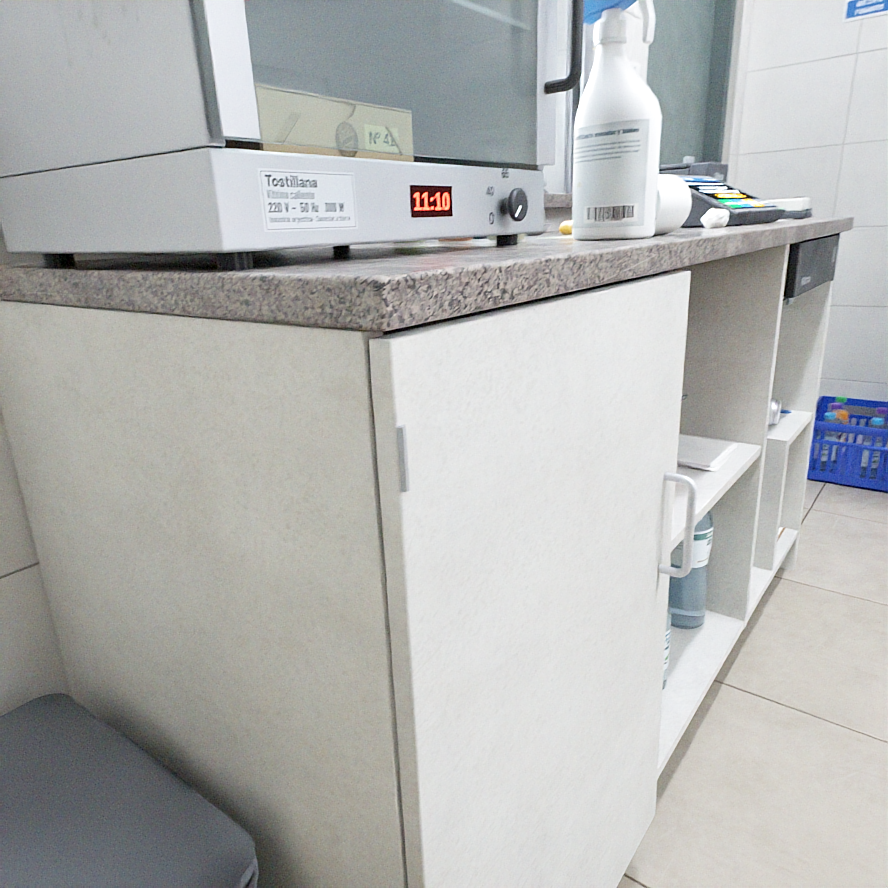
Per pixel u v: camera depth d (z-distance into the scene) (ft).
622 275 1.973
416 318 1.262
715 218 3.634
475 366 1.453
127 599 2.202
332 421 1.369
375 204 1.770
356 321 1.231
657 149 2.413
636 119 2.347
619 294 1.993
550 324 1.689
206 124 1.365
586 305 1.832
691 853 3.412
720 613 4.704
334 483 1.418
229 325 1.490
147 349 1.721
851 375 8.642
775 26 8.174
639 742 2.845
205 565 1.839
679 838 3.494
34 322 2.065
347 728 1.632
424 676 1.480
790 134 8.358
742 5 8.057
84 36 1.521
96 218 1.698
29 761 2.134
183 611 1.988
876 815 3.597
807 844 3.445
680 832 3.527
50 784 2.041
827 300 5.300
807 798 3.706
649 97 2.352
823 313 5.339
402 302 1.224
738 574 4.551
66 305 1.937
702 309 4.233
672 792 3.766
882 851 3.402
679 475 2.548
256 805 2.031
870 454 7.528
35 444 2.313
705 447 4.162
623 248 1.953
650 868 3.342
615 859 2.813
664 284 2.270
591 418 1.972
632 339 2.125
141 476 1.923
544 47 2.205
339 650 1.567
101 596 2.323
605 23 2.363
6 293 2.088
